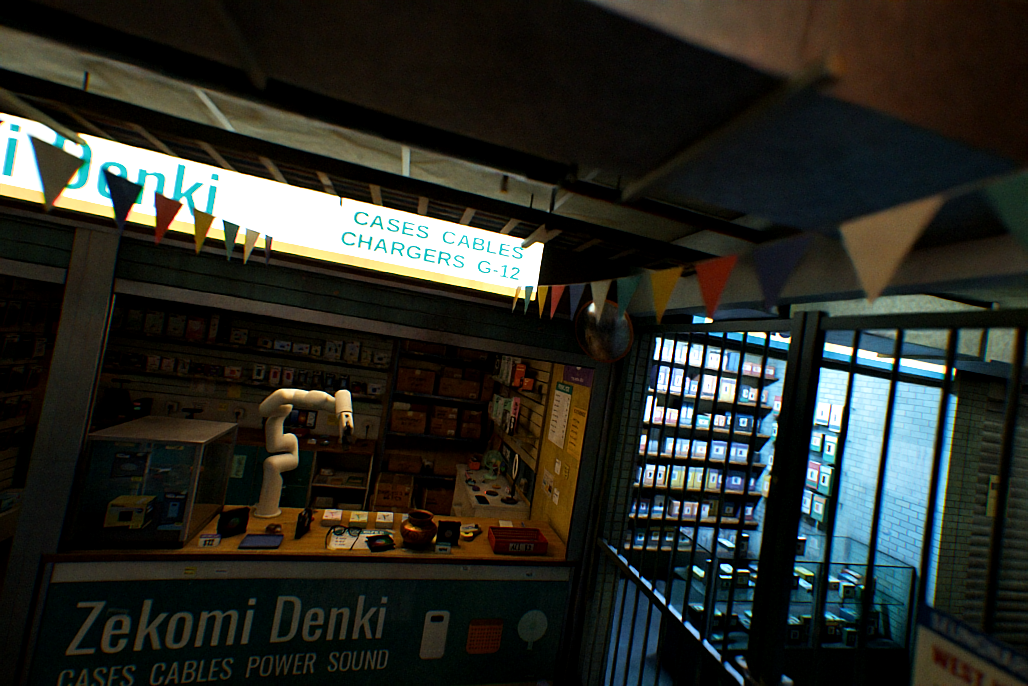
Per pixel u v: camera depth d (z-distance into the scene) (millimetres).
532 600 2273
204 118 1464
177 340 4279
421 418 4609
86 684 1772
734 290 1547
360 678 2048
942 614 903
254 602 1921
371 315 2026
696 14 491
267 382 4305
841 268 1174
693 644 1518
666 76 555
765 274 793
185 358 4300
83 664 1768
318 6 532
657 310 1077
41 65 1312
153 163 1710
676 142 706
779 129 630
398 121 875
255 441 4030
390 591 2077
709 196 889
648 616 1786
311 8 538
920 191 750
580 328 2192
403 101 711
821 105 568
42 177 851
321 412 4651
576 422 2665
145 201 1705
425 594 2122
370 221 1929
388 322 2052
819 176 744
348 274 1965
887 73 568
